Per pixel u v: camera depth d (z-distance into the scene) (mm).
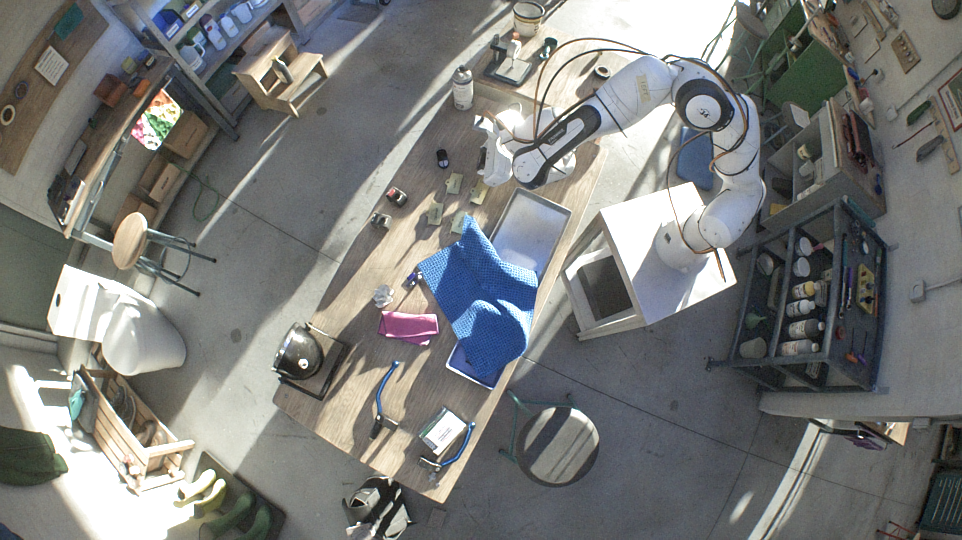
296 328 897
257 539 1364
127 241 1278
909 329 772
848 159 1128
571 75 1181
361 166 2040
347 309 1032
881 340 911
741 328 1637
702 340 1792
